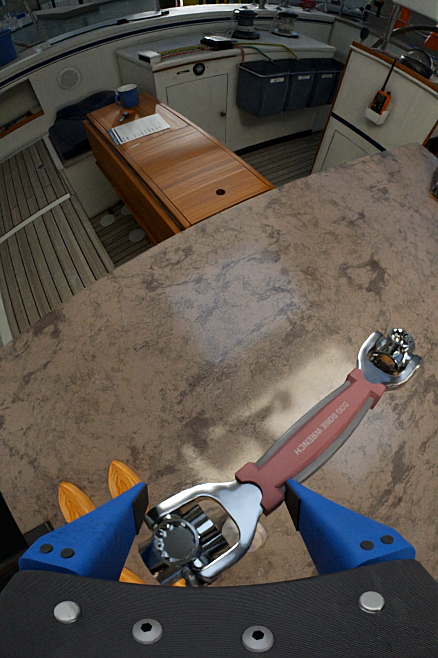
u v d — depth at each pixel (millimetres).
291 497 117
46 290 851
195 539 99
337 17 1285
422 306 445
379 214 514
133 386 379
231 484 134
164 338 404
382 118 820
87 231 937
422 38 2472
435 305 448
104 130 775
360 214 509
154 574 93
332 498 338
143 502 116
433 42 928
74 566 53
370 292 447
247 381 389
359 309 435
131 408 369
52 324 403
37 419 353
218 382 387
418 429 372
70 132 1083
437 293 458
